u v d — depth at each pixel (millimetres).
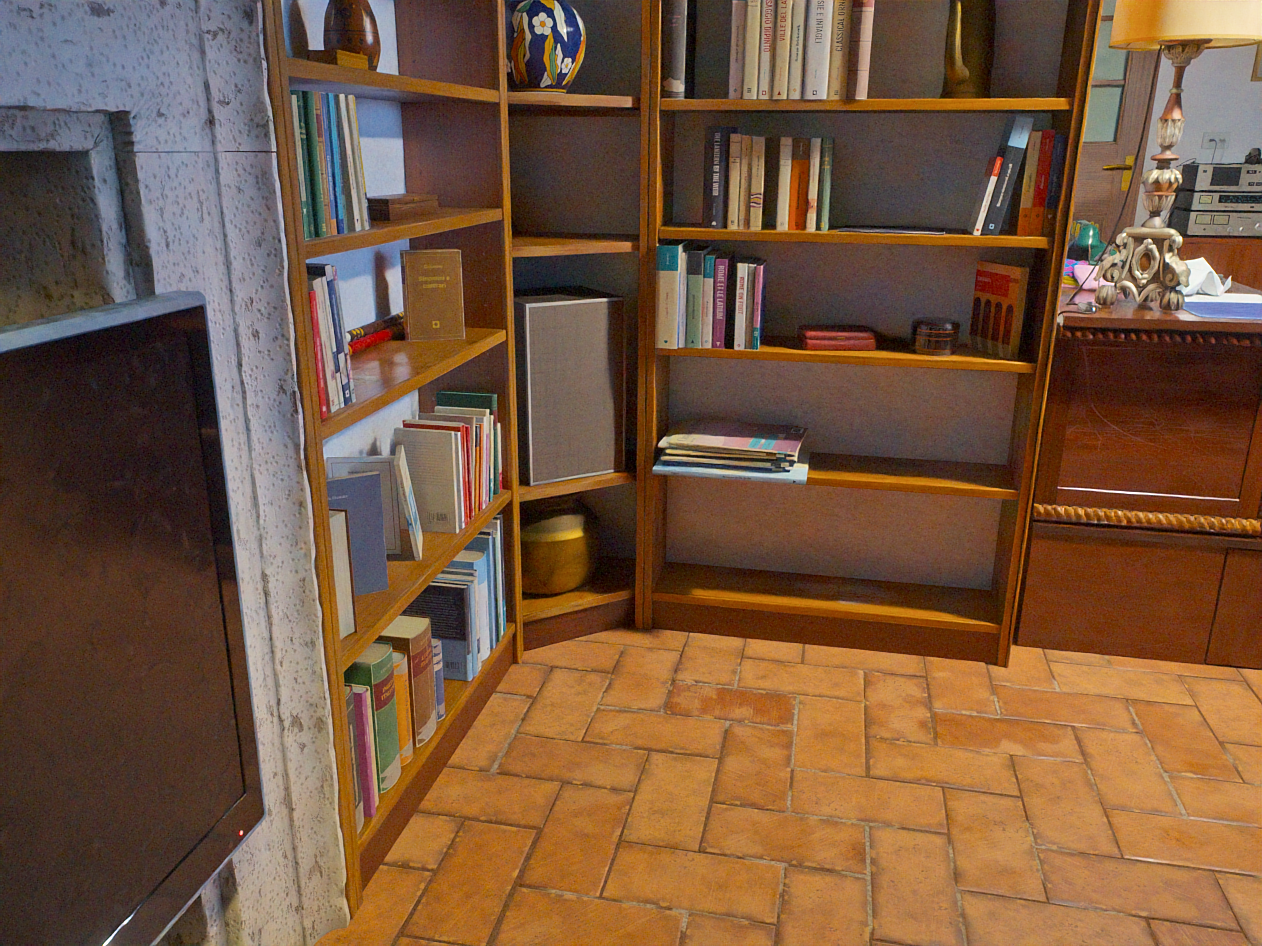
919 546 2431
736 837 1706
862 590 2416
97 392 832
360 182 1419
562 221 2365
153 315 889
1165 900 1578
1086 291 2474
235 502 1205
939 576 2444
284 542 1299
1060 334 2144
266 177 1171
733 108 2033
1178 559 2234
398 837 1696
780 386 2380
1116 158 4870
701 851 1674
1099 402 2203
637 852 1668
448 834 1707
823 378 2354
